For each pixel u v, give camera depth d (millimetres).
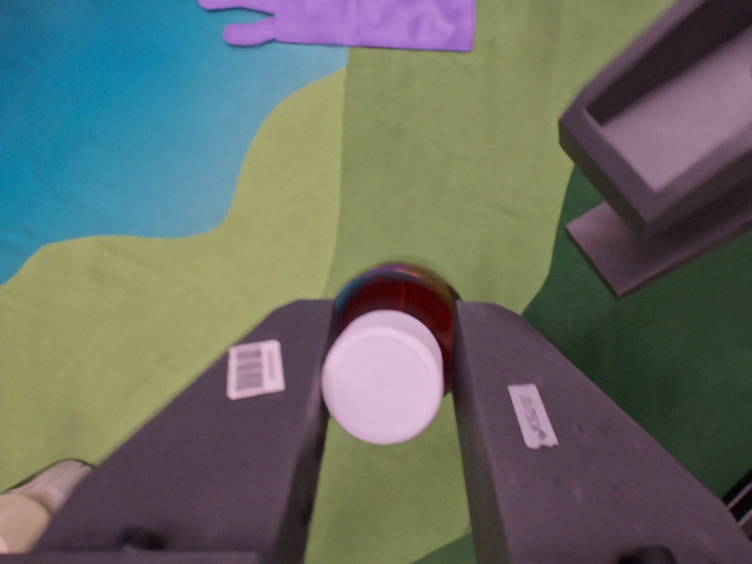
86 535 67
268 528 67
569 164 420
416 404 101
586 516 69
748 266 425
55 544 66
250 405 89
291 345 105
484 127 418
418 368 101
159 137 406
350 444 407
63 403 398
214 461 77
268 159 409
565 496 72
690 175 69
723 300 423
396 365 101
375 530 407
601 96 79
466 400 102
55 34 404
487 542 78
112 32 406
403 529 408
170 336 403
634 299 420
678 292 422
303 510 83
